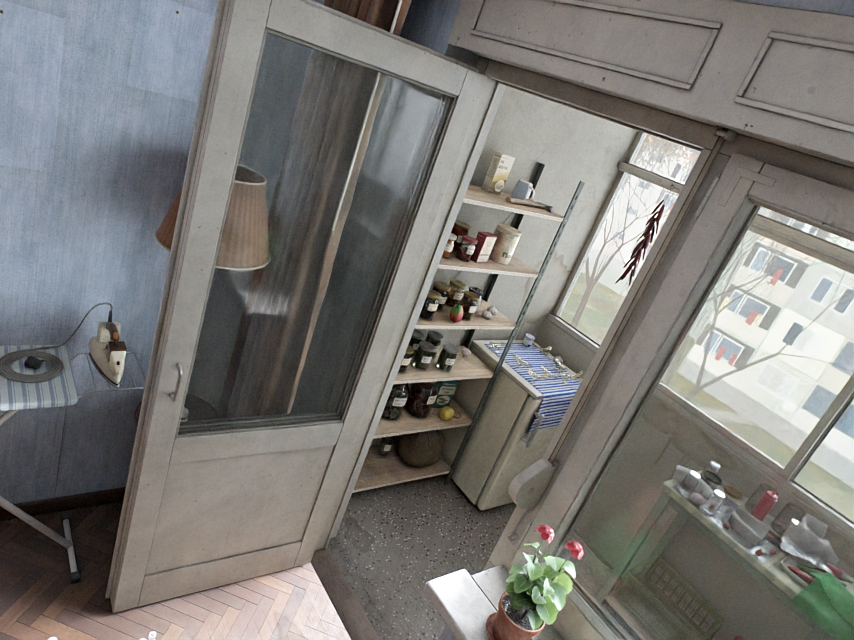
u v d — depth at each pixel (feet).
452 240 8.556
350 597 8.304
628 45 4.348
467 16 5.737
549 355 11.752
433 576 9.212
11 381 5.933
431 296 8.780
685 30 4.010
